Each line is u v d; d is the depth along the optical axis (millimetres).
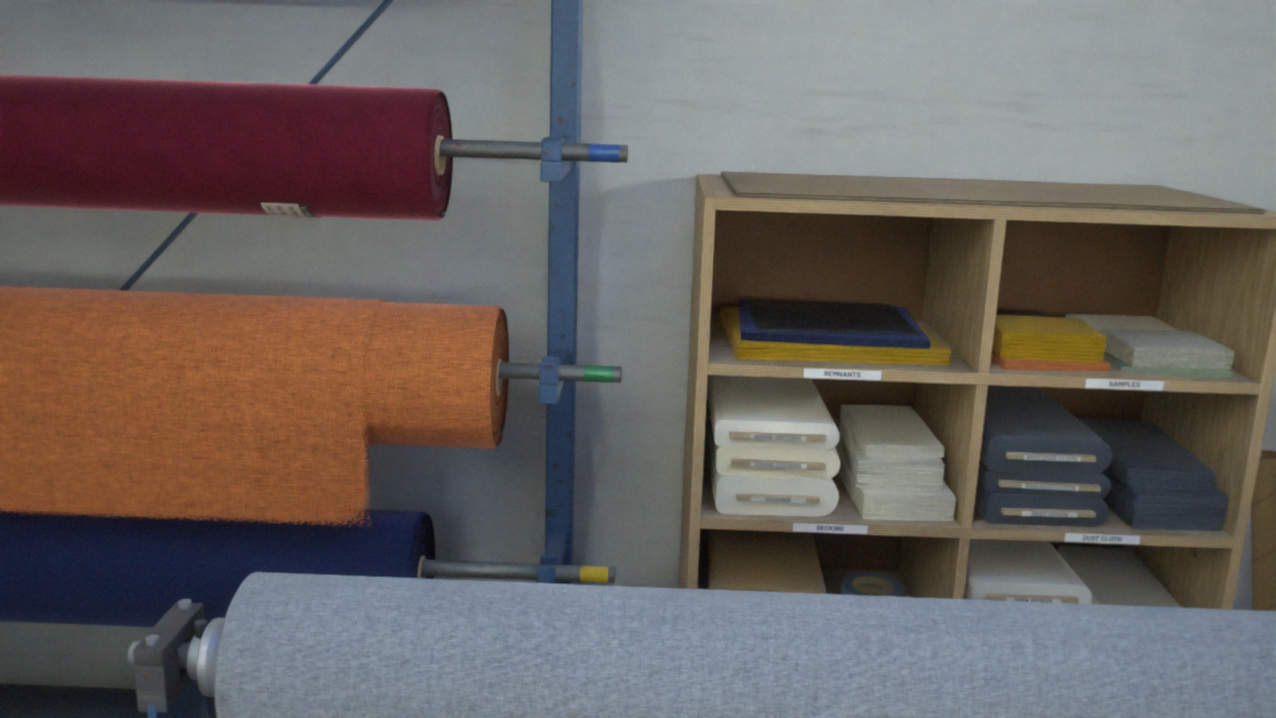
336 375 1710
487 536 2277
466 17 2027
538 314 2160
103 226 2136
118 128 1645
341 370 1709
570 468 2073
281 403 1721
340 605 964
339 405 1720
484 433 1750
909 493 1842
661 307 2152
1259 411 1765
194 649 995
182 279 2158
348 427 1729
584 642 944
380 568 1814
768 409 1877
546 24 2027
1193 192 2077
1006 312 2060
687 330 2162
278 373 1711
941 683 931
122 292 1799
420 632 947
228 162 1650
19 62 2064
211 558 1819
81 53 2057
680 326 2160
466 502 2260
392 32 2036
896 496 1836
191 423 1733
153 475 1755
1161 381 1756
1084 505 1836
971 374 1760
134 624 1871
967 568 1924
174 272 2155
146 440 1741
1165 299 2095
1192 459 1893
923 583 2058
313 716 939
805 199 1713
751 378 2063
